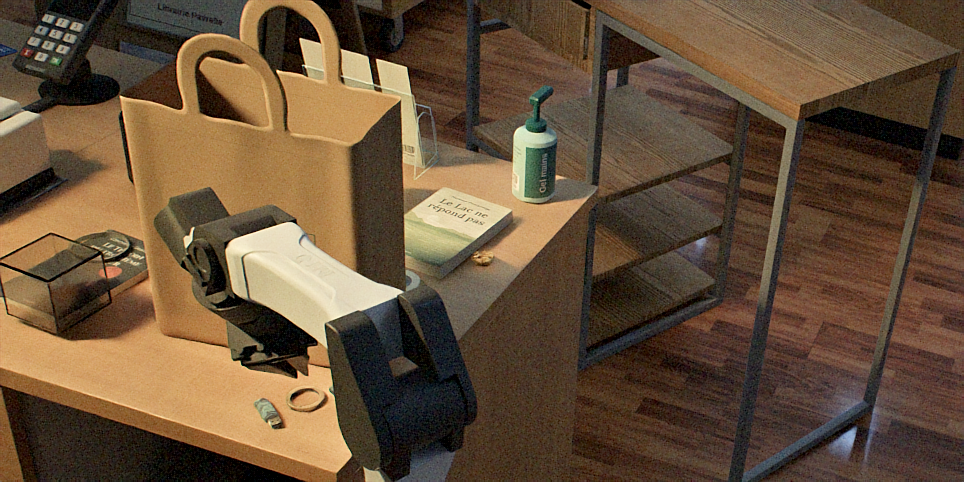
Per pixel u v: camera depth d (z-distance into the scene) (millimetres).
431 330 981
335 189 1367
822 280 3519
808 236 3711
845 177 4062
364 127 1466
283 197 1380
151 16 3598
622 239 3070
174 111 1338
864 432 2984
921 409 3094
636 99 3248
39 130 1704
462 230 1774
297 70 4086
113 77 2025
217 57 3601
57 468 1559
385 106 1448
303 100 1461
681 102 4338
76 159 1809
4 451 1508
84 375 1438
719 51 2344
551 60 4458
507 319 1745
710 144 3101
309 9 1398
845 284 3521
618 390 2971
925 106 4219
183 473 1819
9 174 1676
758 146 4150
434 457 1009
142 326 1524
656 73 4506
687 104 4332
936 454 2958
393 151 1445
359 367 937
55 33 1896
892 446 2957
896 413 3065
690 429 2894
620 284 3234
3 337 1471
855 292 3494
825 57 2400
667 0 2519
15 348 1458
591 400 2925
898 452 2942
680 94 4391
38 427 1506
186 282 1465
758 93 2266
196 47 1287
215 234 1059
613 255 3003
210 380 1462
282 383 1476
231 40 1275
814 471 2839
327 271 1015
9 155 1667
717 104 4370
